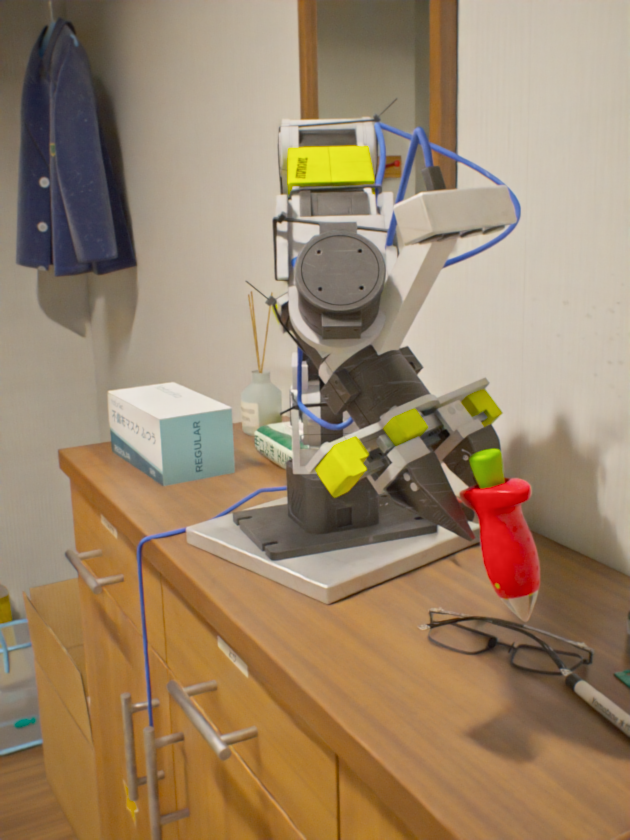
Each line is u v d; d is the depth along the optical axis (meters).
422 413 0.687
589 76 0.922
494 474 0.633
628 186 0.898
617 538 0.972
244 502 1.116
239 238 1.684
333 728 0.721
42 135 2.237
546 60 0.969
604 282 0.941
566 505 1.032
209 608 0.929
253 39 1.535
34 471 2.627
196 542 1.041
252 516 1.052
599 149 0.923
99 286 2.494
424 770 0.652
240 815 0.967
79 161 2.005
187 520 1.124
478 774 0.646
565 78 0.950
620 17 0.879
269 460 1.345
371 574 0.932
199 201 1.822
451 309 1.167
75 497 1.418
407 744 0.682
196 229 1.854
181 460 1.253
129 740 1.161
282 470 1.300
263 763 0.892
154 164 2.012
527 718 0.710
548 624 0.852
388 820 0.690
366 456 0.627
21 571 2.666
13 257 2.490
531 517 1.086
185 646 1.051
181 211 1.911
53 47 2.062
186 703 0.936
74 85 1.995
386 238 0.670
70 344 2.602
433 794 0.627
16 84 2.410
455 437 0.676
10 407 2.563
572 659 0.792
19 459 2.602
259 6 1.501
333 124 0.846
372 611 0.885
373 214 0.710
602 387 0.962
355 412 0.678
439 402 0.686
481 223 0.613
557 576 0.950
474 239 1.110
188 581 0.973
